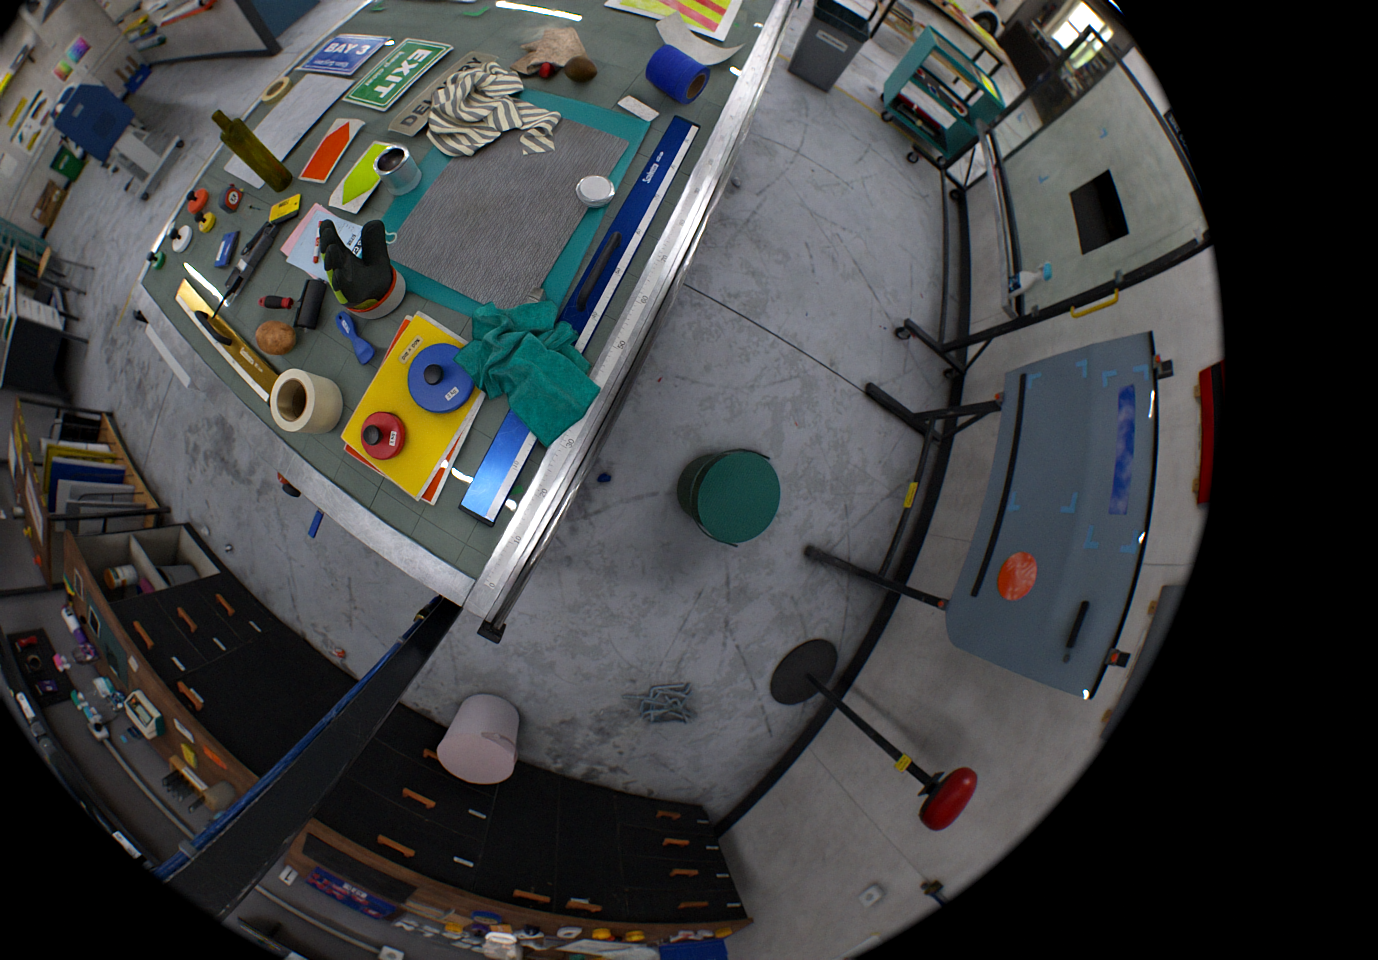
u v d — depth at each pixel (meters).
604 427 0.778
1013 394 0.849
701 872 0.642
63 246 2.026
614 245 0.689
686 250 0.860
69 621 0.468
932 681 0.796
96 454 1.264
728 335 1.646
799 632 1.373
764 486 1.199
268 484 1.534
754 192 1.792
